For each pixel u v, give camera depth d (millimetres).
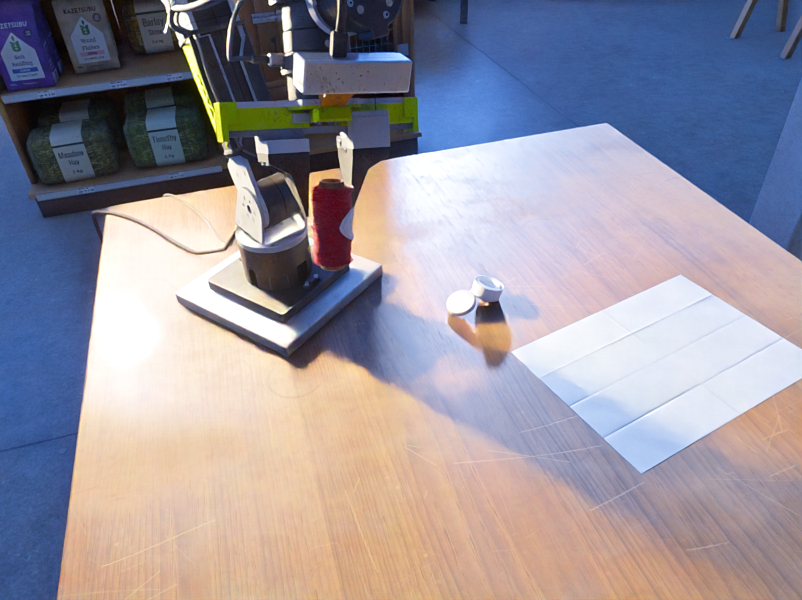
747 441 667
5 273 2221
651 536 588
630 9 4448
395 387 748
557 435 683
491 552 582
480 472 650
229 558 588
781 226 1864
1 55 2209
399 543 593
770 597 540
